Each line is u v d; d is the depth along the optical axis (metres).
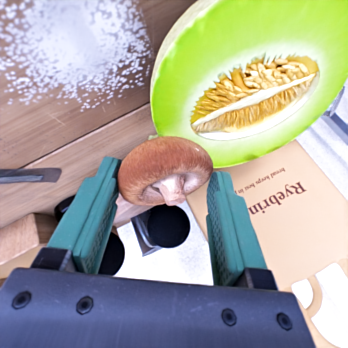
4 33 0.108
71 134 0.192
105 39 0.132
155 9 0.131
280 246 0.274
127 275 0.621
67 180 0.255
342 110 0.696
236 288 0.067
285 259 0.268
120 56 0.146
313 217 0.280
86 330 0.052
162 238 0.309
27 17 0.106
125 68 0.158
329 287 0.540
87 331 0.052
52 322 0.053
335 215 0.276
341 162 0.627
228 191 0.118
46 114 0.161
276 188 0.300
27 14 0.105
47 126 0.172
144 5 0.126
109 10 0.119
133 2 0.122
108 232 0.113
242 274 0.083
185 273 0.596
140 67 0.162
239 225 0.099
